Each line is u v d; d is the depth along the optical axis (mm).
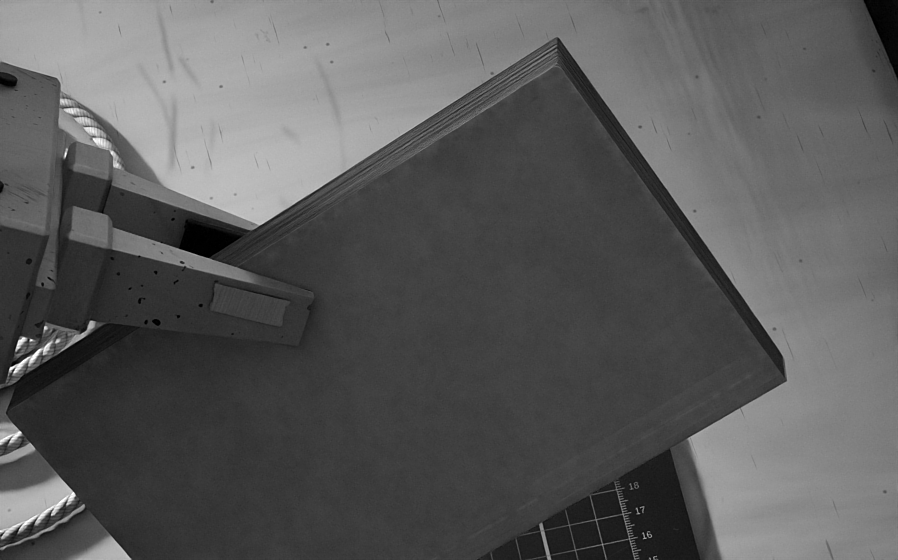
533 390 682
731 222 1018
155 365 682
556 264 666
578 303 671
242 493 698
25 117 678
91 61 1061
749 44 1058
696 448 971
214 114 1047
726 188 1025
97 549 957
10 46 1066
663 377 680
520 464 692
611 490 960
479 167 655
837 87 1047
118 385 685
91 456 694
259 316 662
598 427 686
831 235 1014
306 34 1065
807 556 949
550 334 675
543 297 670
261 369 681
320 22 1068
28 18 1072
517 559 947
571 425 686
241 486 697
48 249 634
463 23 1066
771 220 1018
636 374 679
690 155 1033
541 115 648
